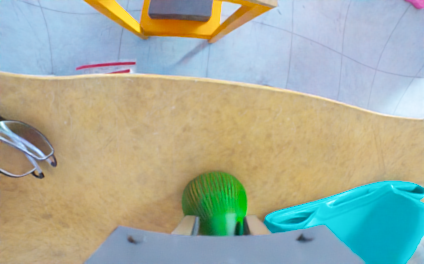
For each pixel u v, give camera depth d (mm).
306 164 181
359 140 188
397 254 230
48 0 670
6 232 157
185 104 144
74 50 763
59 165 142
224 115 151
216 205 132
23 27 689
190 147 156
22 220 155
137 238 58
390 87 1151
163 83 137
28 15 678
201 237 66
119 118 139
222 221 123
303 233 59
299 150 174
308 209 194
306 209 193
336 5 876
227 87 145
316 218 194
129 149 149
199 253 55
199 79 140
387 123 191
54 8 681
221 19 849
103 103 133
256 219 118
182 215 178
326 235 56
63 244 175
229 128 156
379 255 237
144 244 57
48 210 156
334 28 927
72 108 129
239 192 148
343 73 1040
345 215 222
